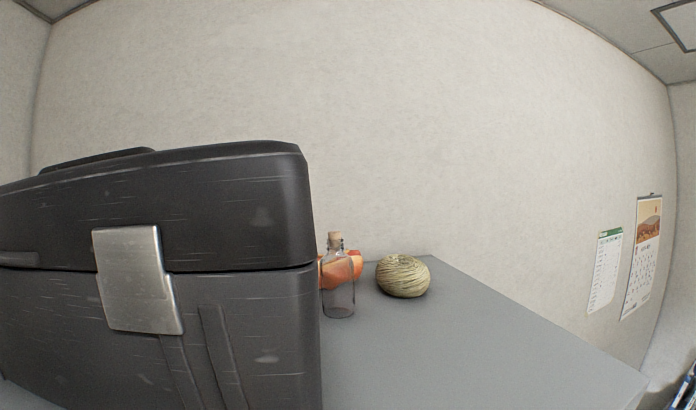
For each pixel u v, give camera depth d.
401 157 0.574
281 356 0.127
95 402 0.116
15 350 0.099
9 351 0.098
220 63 0.504
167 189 0.112
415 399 0.183
